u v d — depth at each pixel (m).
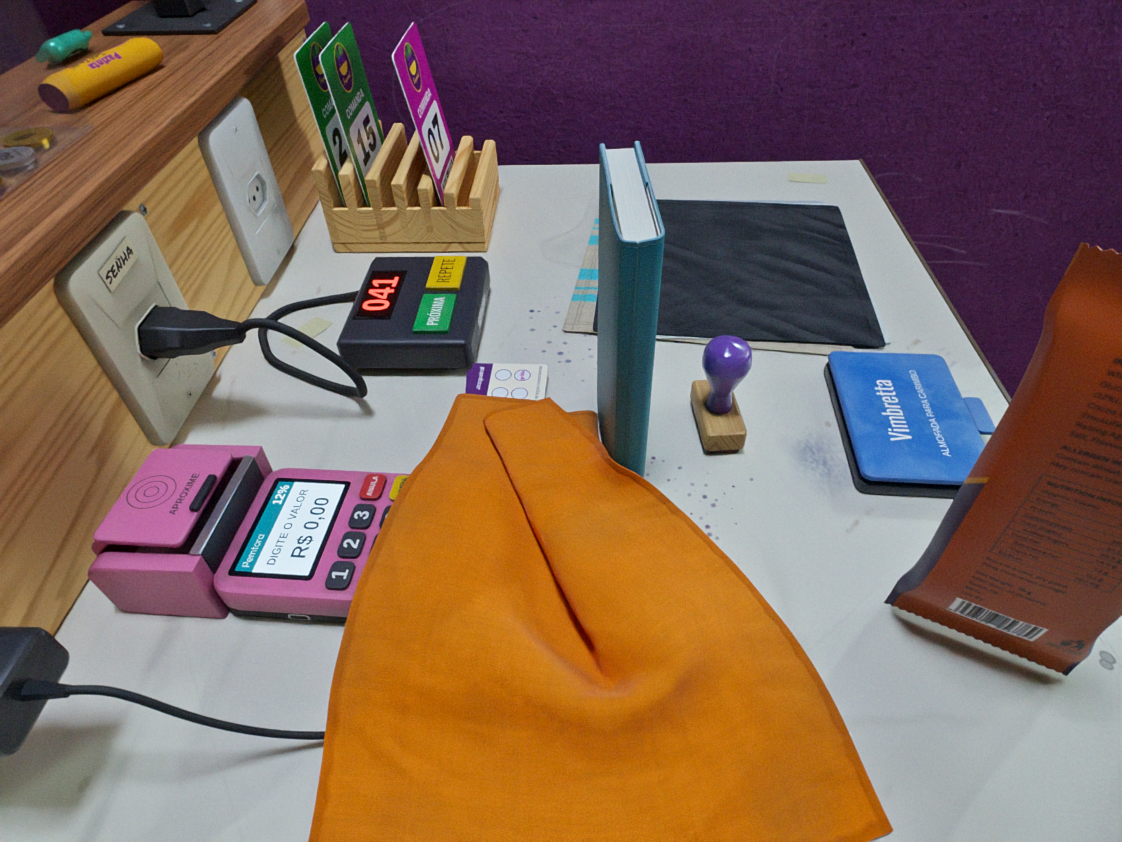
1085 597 0.260
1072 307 0.207
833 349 0.477
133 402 0.390
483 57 0.750
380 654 0.308
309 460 0.421
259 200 0.536
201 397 0.466
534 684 0.294
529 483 0.364
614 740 0.283
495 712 0.297
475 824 0.273
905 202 0.844
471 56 0.750
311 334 0.511
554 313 0.521
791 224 0.594
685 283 0.535
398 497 0.355
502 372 0.457
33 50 0.767
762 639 0.315
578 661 0.319
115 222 0.376
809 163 0.686
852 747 0.284
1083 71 0.737
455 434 0.416
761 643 0.314
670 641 0.298
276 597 0.326
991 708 0.303
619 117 0.788
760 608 0.324
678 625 0.304
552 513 0.348
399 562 0.329
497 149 0.819
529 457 0.379
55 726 0.311
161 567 0.319
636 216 0.290
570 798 0.278
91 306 0.353
